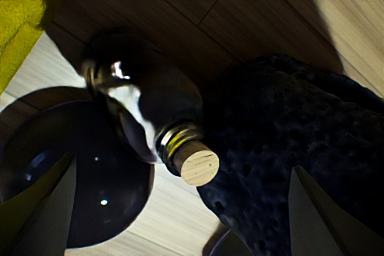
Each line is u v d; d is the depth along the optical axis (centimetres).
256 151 24.7
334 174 22.8
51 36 26.3
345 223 14.4
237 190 26.1
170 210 34.5
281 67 27.9
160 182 33.1
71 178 17.2
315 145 23.6
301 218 16.5
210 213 36.0
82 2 26.0
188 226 35.8
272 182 24.0
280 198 23.7
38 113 27.7
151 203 33.6
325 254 14.3
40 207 14.2
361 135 23.4
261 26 30.5
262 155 24.4
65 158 17.1
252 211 25.2
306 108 24.7
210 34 29.5
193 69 30.2
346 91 29.0
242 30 30.2
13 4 22.6
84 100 28.4
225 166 25.7
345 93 29.0
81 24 26.5
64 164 16.7
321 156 23.2
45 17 24.5
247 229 26.0
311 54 32.9
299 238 16.6
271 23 30.7
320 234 14.8
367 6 32.8
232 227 27.1
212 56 30.2
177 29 28.6
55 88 27.6
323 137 23.7
